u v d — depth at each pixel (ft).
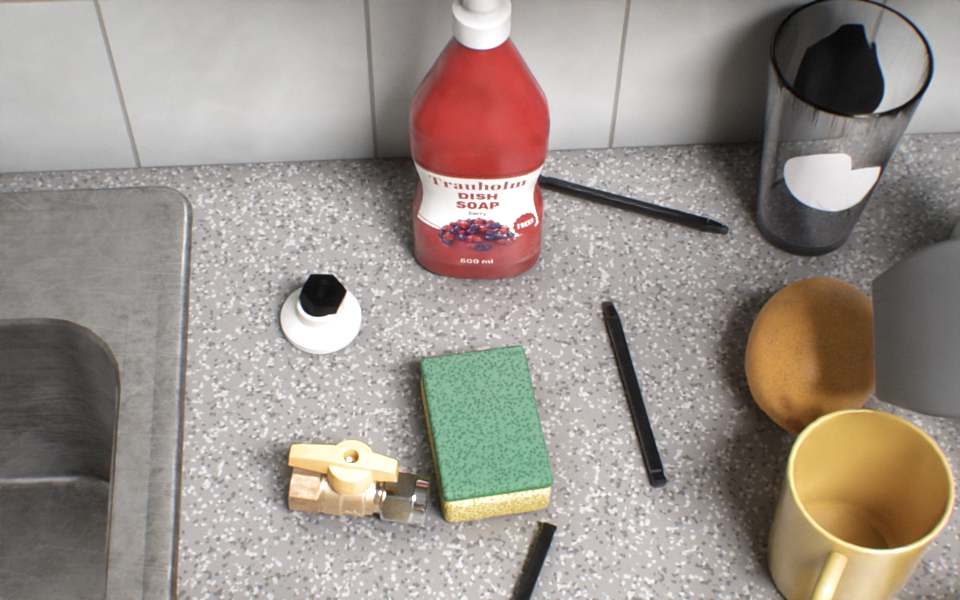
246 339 3.180
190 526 2.958
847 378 2.913
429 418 2.958
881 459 2.825
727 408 3.101
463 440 2.924
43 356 3.281
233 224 3.333
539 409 3.097
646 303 3.232
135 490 2.988
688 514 2.977
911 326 2.513
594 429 3.074
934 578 2.911
